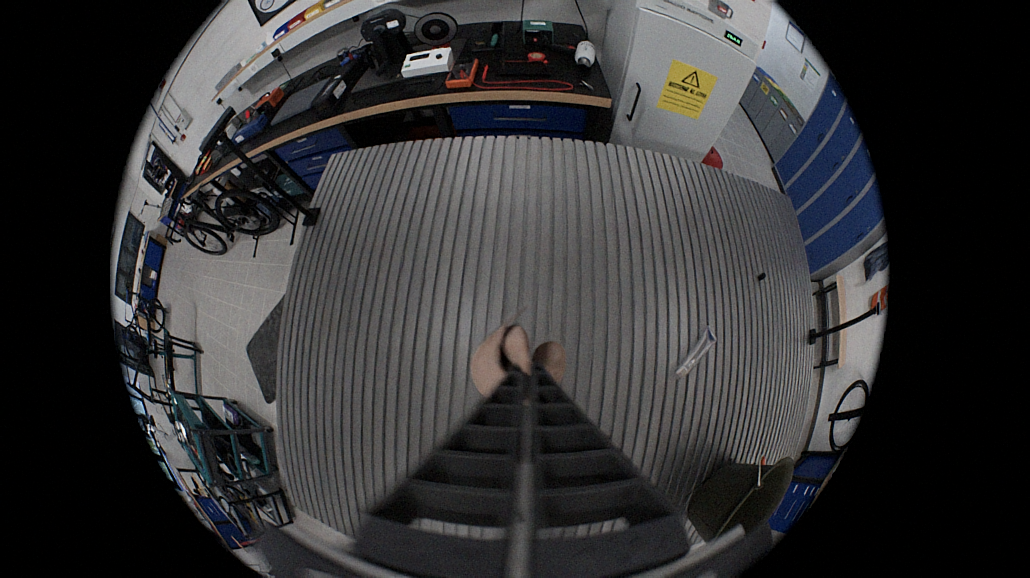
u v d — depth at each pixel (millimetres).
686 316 572
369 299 654
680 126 1003
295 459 524
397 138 1918
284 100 999
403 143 802
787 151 1235
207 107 917
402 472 518
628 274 617
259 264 1731
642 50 678
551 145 759
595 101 743
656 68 739
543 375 115
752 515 205
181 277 1959
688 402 508
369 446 542
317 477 508
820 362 979
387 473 518
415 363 599
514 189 721
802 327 487
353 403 578
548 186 702
